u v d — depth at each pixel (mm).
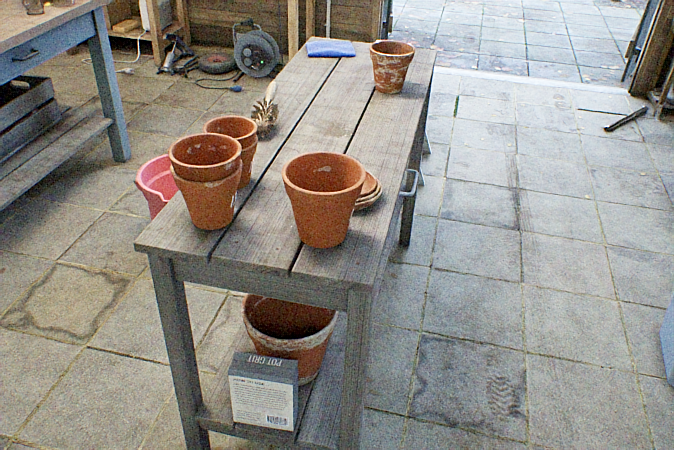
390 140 1421
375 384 1804
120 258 2252
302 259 1036
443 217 2560
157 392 1750
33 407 1692
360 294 1044
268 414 1340
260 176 1265
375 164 1322
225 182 1023
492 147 3113
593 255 2375
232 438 1634
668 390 1825
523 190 2768
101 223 2432
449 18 5024
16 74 2061
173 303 1178
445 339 1967
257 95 3556
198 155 1097
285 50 4151
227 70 3800
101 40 2491
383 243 1083
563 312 2096
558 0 5646
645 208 2678
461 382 1822
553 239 2456
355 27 3924
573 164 2992
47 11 2168
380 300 2113
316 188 1101
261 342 1340
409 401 1758
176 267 1133
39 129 2539
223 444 1617
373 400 1755
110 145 2980
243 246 1061
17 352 1855
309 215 1007
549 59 4265
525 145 3145
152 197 2129
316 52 1869
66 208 2513
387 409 1730
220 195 1043
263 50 3589
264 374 1260
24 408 1688
